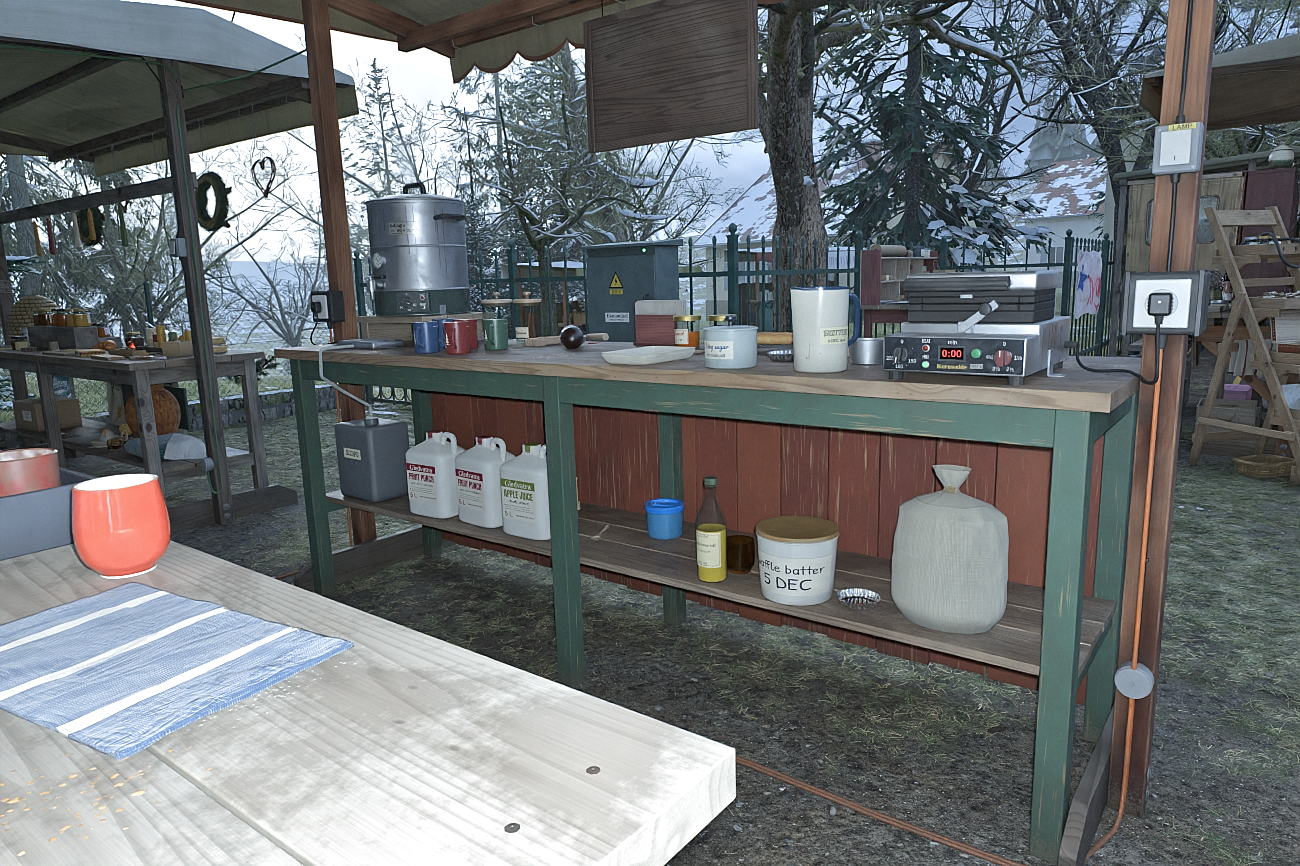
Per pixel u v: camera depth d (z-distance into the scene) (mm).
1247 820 1688
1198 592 2858
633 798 437
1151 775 1845
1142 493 1605
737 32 2468
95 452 4365
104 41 3164
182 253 3770
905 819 1722
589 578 3163
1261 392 4686
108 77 4317
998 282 1468
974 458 2095
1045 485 2003
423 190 2919
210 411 3931
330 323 3124
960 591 1712
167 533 818
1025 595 1940
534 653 2540
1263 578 2953
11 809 443
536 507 2429
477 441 2623
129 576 800
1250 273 4623
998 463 2061
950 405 1565
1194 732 2009
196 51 3422
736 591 2017
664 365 1998
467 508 2632
